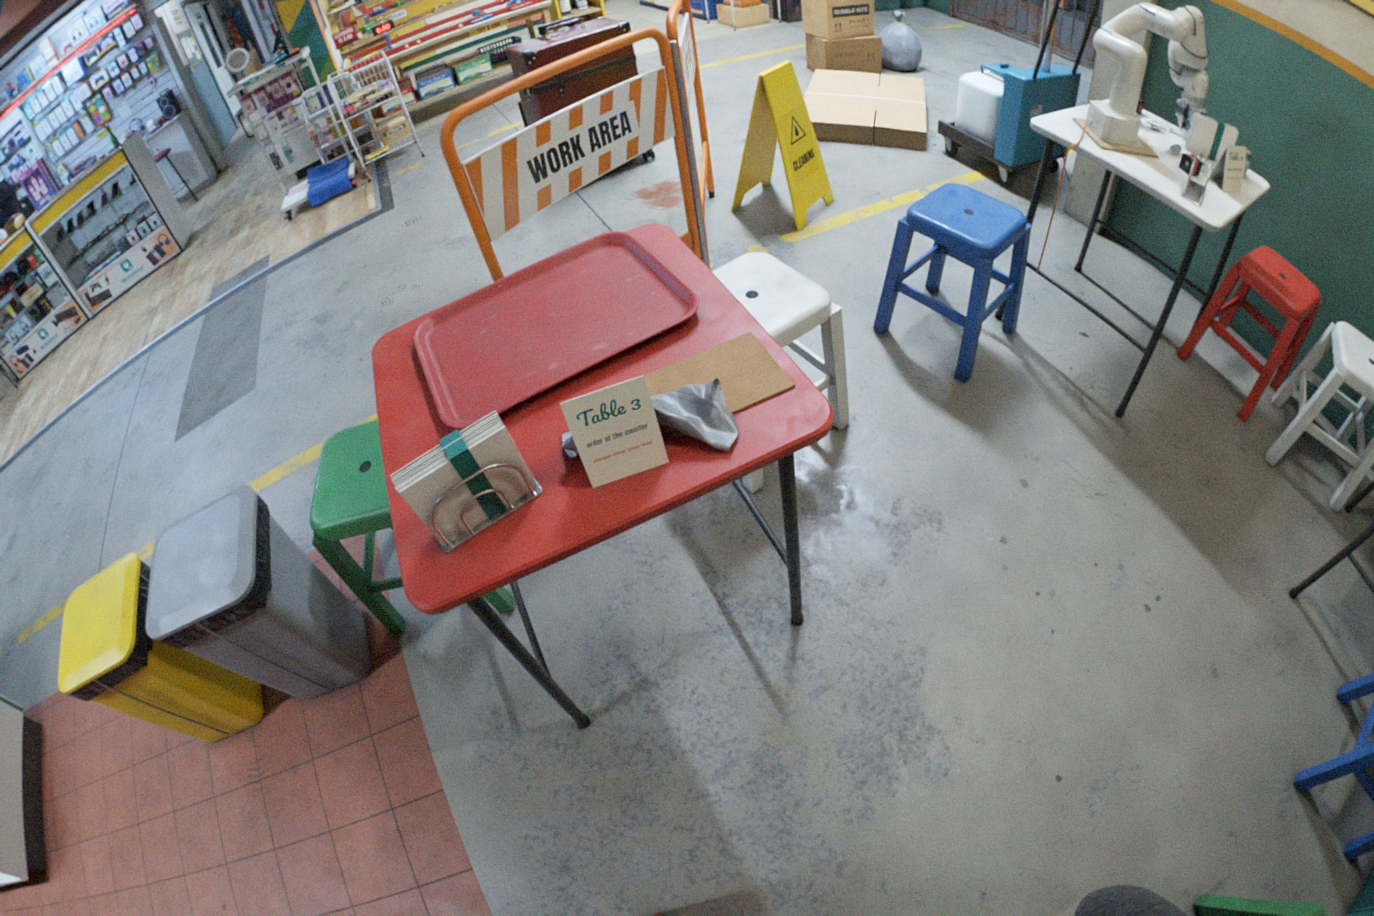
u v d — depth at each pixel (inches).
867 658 50.36
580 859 42.49
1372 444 40.05
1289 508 49.49
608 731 49.33
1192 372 63.94
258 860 42.01
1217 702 40.05
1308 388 57.14
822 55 128.43
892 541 56.95
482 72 152.97
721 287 38.48
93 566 68.18
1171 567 49.42
